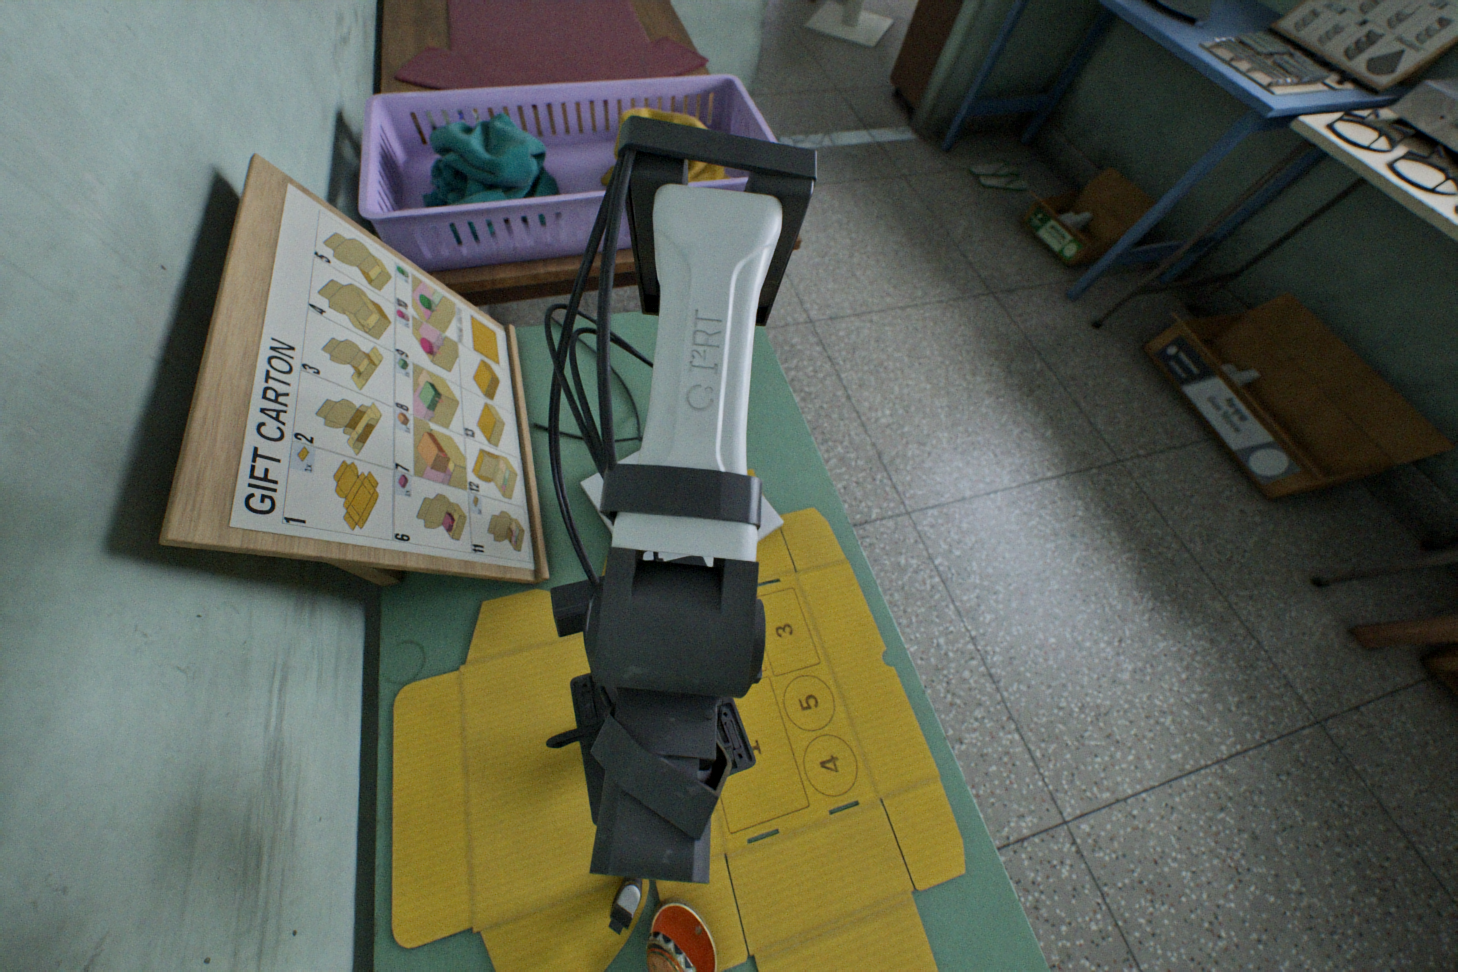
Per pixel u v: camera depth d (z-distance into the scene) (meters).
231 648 0.377
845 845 0.488
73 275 0.317
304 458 0.392
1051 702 1.288
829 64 2.890
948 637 1.351
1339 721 1.314
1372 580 1.520
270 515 0.352
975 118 2.548
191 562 0.358
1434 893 1.145
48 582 0.267
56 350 0.297
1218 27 1.594
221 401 0.356
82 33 0.362
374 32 1.127
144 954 0.275
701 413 0.202
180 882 0.302
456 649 0.552
